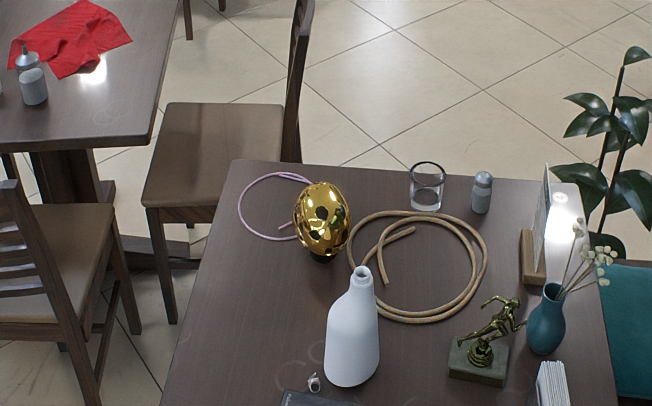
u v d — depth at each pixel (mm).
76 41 2016
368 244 1462
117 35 2048
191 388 1220
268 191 1573
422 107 3124
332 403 1182
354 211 1529
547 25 3642
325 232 1326
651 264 1830
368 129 3014
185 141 2187
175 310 2276
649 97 3200
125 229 2605
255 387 1224
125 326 2293
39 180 2224
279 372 1246
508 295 1365
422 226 1497
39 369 2164
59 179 2148
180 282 2428
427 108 3119
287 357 1268
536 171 2828
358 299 1142
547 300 1197
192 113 2287
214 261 1429
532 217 1514
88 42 2006
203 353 1273
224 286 1384
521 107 3130
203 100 3167
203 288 1380
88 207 1982
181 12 3732
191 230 2602
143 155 2902
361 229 1492
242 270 1413
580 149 2927
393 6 3758
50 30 2083
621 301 1601
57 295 1586
